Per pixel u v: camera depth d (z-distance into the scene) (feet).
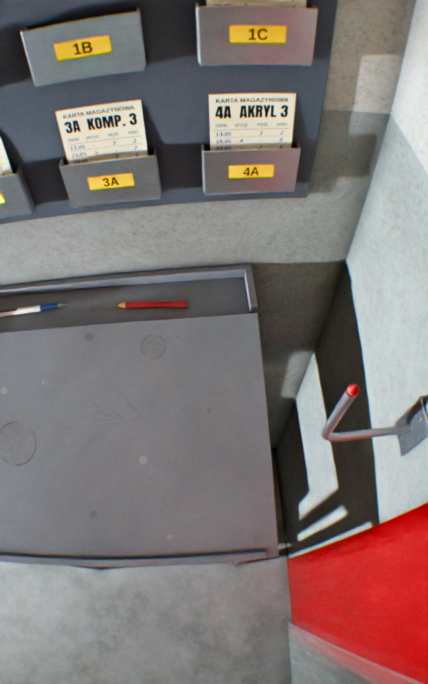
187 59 1.461
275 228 2.361
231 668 4.461
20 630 4.663
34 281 2.595
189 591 4.982
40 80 1.409
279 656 4.514
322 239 2.453
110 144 1.763
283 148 1.832
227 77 1.540
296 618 4.404
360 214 2.286
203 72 1.516
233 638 4.665
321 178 2.064
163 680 4.390
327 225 2.355
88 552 2.171
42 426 2.332
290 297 2.928
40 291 2.611
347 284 2.641
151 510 2.227
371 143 1.873
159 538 2.191
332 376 3.109
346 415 2.827
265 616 4.791
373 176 2.042
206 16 1.256
